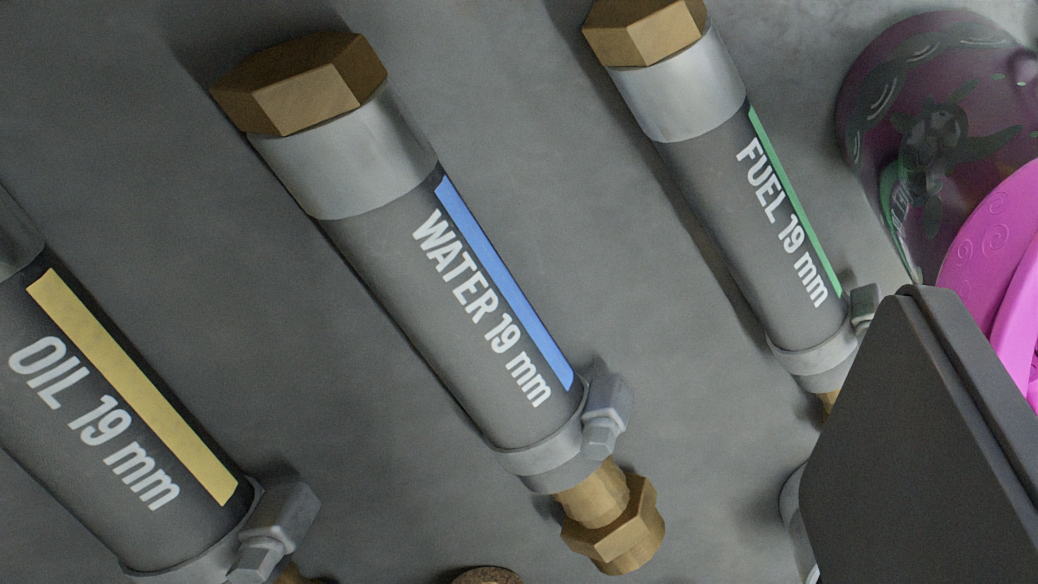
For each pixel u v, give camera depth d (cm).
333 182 20.2
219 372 23.9
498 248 25.7
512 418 25.3
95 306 20.9
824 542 9.2
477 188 24.6
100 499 21.3
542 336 25.7
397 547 28.9
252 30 20.6
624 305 28.5
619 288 28.1
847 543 8.9
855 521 8.8
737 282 27.7
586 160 25.6
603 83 24.8
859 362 9.4
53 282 19.8
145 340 22.7
